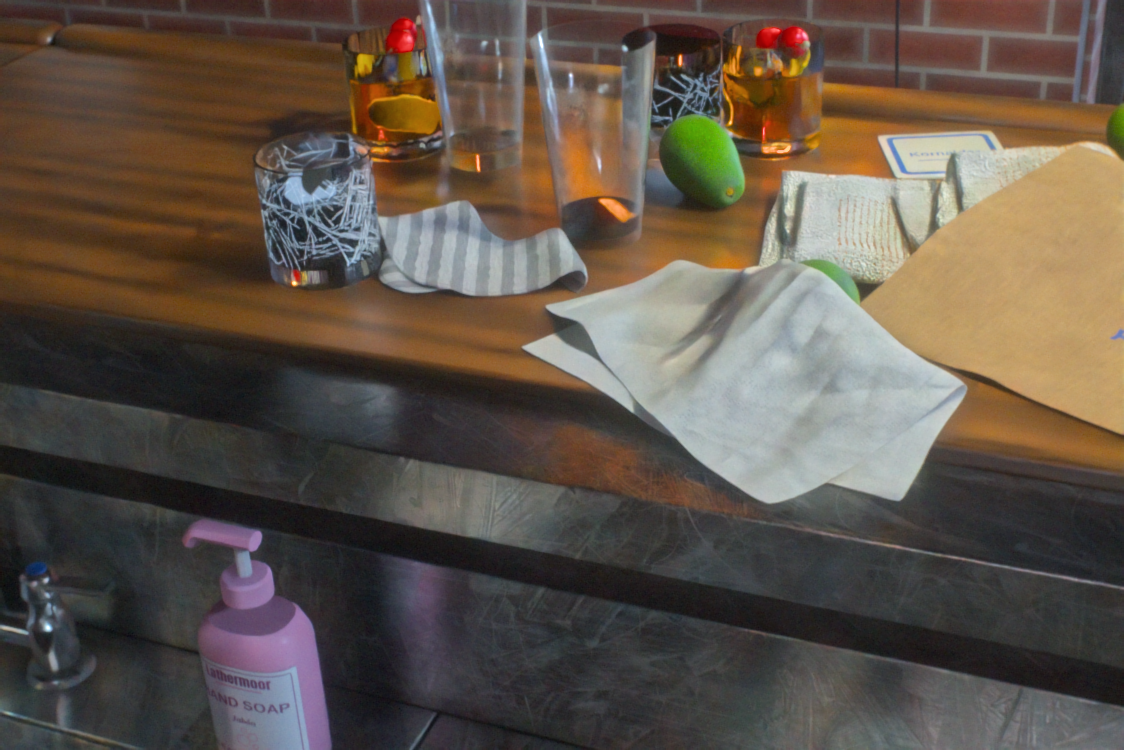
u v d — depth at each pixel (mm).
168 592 1205
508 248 1183
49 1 3613
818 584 867
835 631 999
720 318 1027
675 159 1224
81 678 1202
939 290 1050
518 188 1289
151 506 1168
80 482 1201
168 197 1312
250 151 1395
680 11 3040
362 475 960
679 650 1035
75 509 1202
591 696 1085
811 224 1144
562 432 977
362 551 1105
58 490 1199
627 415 991
